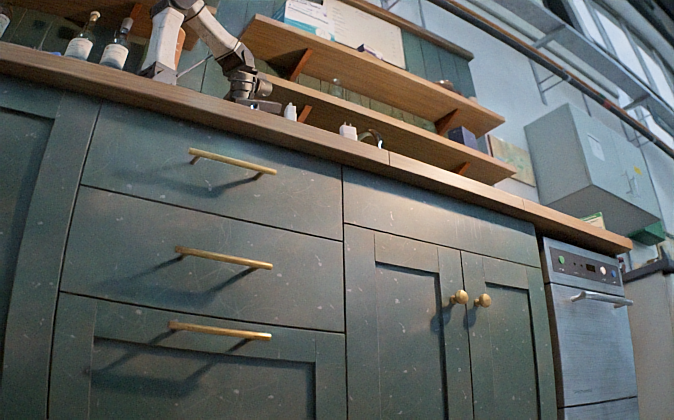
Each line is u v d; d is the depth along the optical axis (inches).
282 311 34.69
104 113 32.77
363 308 38.39
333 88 77.95
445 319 42.43
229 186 36.21
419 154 77.62
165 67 41.69
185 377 29.55
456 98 81.65
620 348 57.06
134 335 28.57
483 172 82.88
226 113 36.48
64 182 29.51
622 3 251.17
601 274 60.18
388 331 39.20
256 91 53.47
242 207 36.14
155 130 34.56
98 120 32.33
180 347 29.87
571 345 51.22
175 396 28.70
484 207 51.16
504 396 43.26
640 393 69.53
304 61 71.23
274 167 38.98
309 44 69.49
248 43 68.75
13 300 25.14
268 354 32.87
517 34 128.29
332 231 39.61
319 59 72.59
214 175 35.87
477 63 107.74
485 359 43.23
